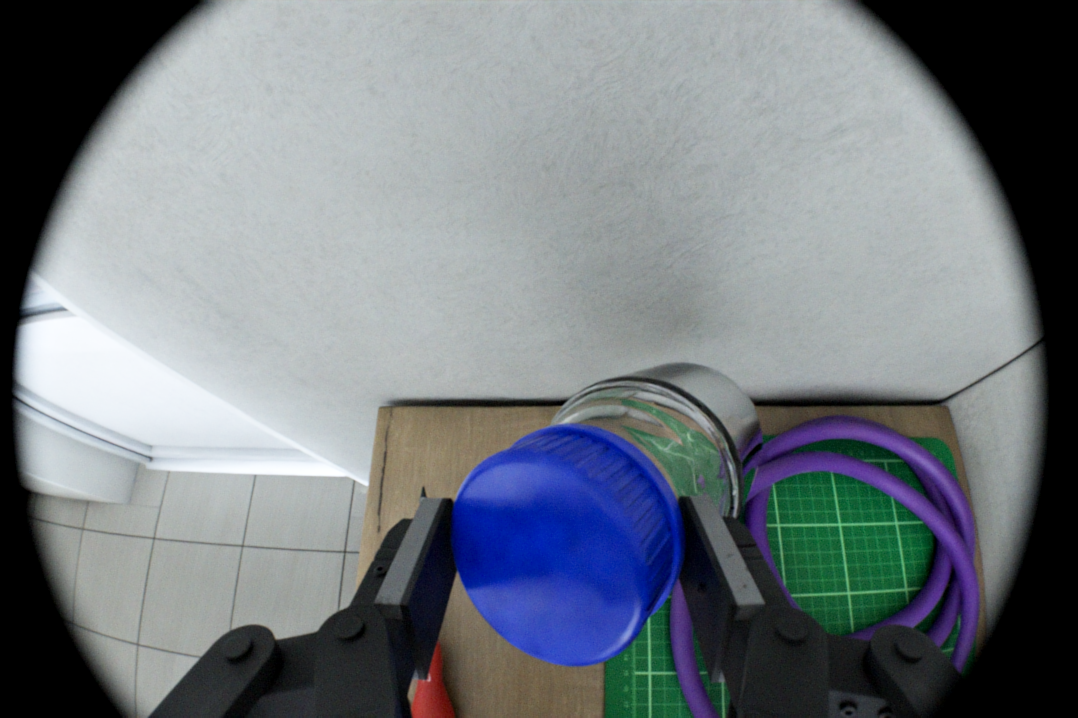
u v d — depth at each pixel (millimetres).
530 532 96
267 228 186
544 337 276
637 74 126
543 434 113
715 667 82
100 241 185
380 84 129
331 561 1157
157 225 180
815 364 306
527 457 94
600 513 87
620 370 319
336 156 153
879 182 156
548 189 169
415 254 205
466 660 296
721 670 83
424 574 91
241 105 131
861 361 300
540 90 132
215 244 194
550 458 92
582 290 230
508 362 309
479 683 291
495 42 118
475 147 152
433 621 95
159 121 132
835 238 188
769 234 188
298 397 374
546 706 285
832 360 299
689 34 113
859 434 316
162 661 1057
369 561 322
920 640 61
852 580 304
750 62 119
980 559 304
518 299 238
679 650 280
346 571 1147
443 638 302
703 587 89
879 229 180
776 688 60
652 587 86
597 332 270
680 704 280
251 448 1204
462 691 289
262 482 1238
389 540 103
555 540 93
